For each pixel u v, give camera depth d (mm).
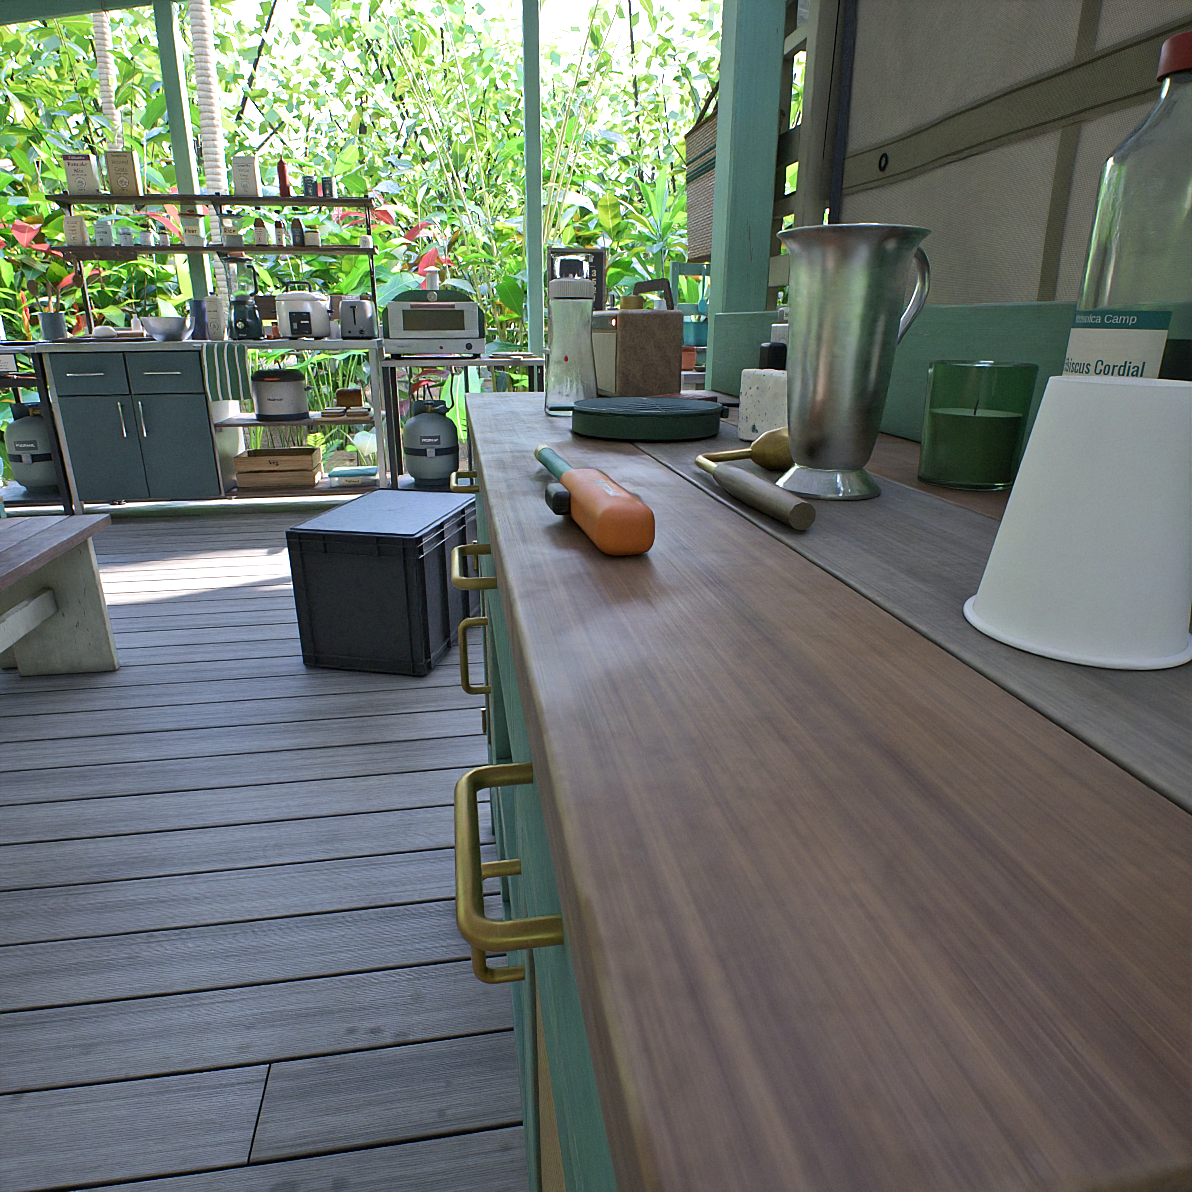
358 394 4242
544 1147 567
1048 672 253
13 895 1356
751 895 153
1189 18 703
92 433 3737
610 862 163
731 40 1302
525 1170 919
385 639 2219
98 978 1185
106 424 3735
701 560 373
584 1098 248
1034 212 922
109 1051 1063
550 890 326
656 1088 114
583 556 378
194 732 1920
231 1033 1096
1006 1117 109
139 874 1417
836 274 459
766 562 370
